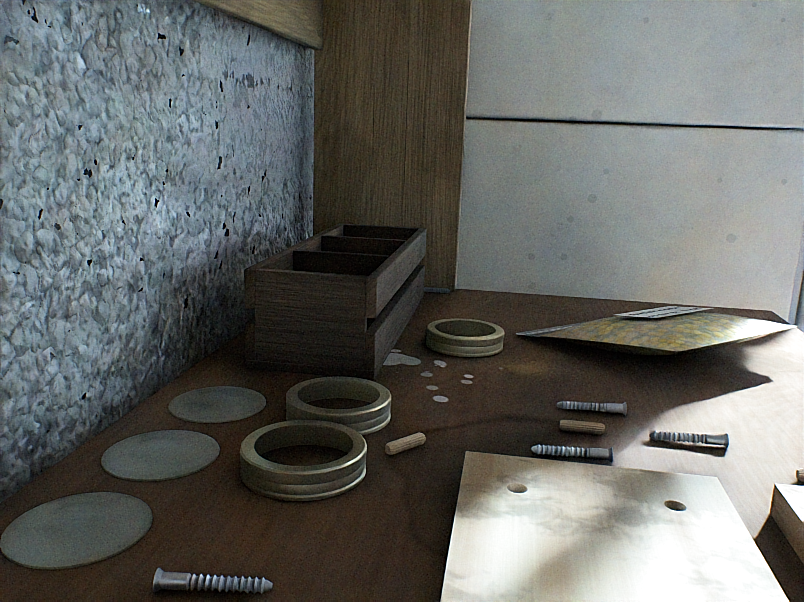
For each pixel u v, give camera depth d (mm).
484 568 309
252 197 760
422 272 857
